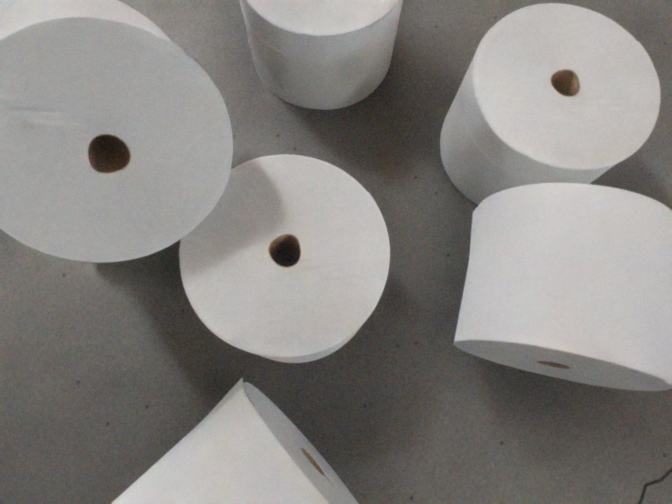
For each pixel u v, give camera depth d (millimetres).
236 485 245
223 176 281
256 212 307
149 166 261
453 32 458
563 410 373
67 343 379
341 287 296
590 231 280
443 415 371
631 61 339
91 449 360
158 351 379
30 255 397
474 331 302
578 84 335
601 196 285
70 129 235
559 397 376
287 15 344
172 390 372
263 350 285
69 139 237
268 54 384
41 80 220
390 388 375
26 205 243
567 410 373
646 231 281
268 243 302
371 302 294
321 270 298
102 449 360
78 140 239
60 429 363
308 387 374
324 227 305
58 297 388
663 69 452
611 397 376
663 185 422
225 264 298
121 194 262
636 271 274
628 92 333
